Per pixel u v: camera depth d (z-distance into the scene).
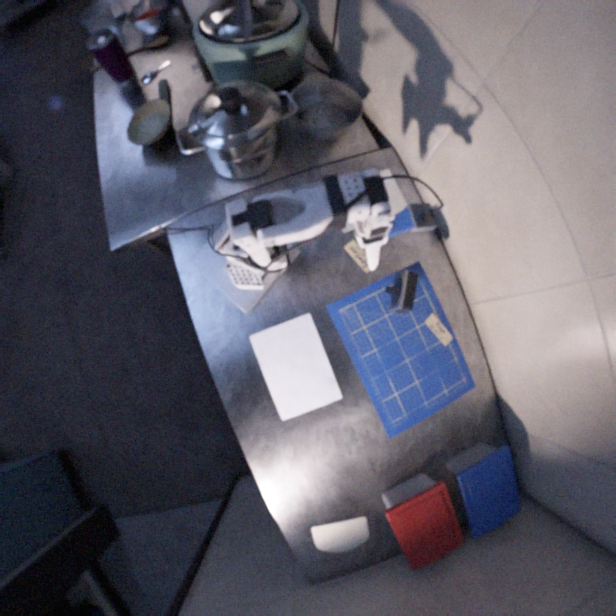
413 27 0.347
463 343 0.567
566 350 0.334
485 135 0.345
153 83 0.666
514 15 0.195
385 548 0.519
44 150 1.532
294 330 0.567
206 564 0.671
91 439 1.343
